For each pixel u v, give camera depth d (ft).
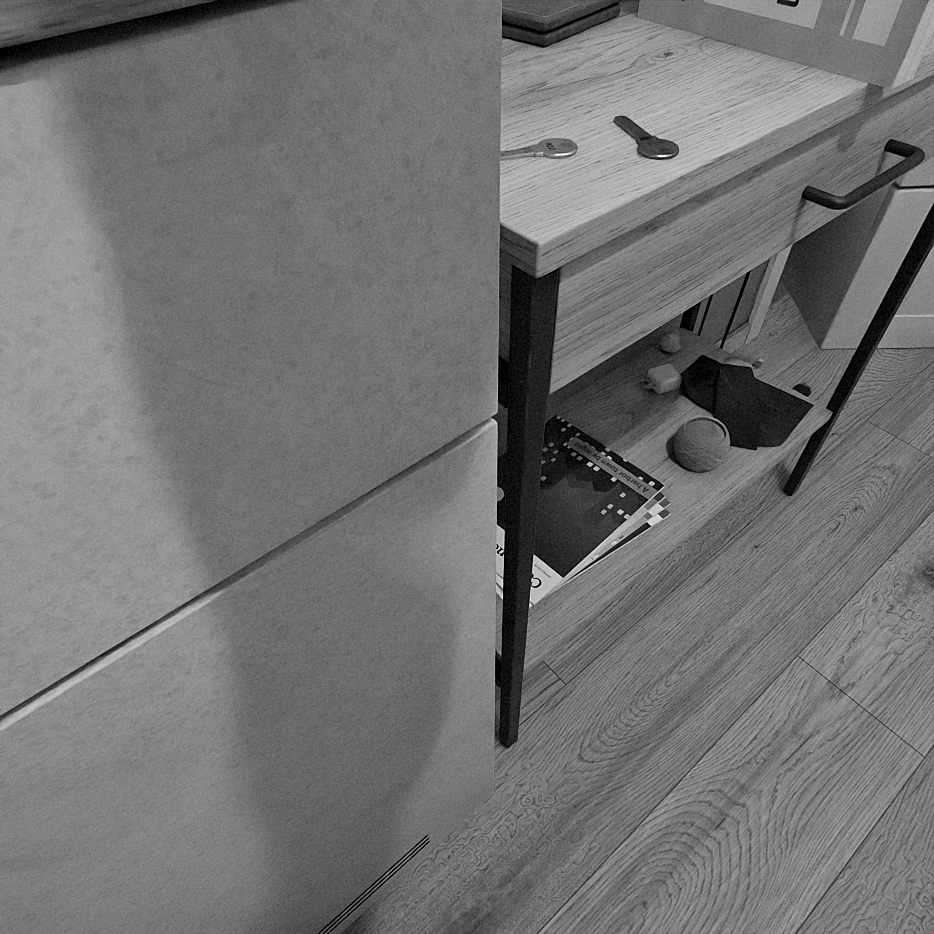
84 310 0.571
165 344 0.638
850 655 3.368
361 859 2.065
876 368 4.811
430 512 1.134
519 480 1.631
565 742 3.121
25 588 0.696
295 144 0.607
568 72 1.639
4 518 0.635
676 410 3.559
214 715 1.065
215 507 0.804
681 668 3.346
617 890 2.723
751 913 2.659
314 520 0.942
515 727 2.954
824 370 4.811
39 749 0.850
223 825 1.313
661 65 1.654
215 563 0.861
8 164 0.478
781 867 2.762
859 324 4.776
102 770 0.960
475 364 0.974
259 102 0.566
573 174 1.275
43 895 1.047
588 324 1.410
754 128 1.392
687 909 2.674
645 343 4.046
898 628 3.458
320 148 0.625
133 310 0.599
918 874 2.732
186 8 0.533
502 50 1.760
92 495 0.683
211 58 0.523
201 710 1.034
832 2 1.518
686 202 1.381
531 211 1.185
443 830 2.551
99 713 0.884
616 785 2.990
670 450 3.368
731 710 3.199
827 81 1.554
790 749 3.072
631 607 3.581
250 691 1.093
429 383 0.931
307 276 0.698
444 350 0.911
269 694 1.138
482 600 1.500
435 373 0.927
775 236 1.758
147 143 0.528
